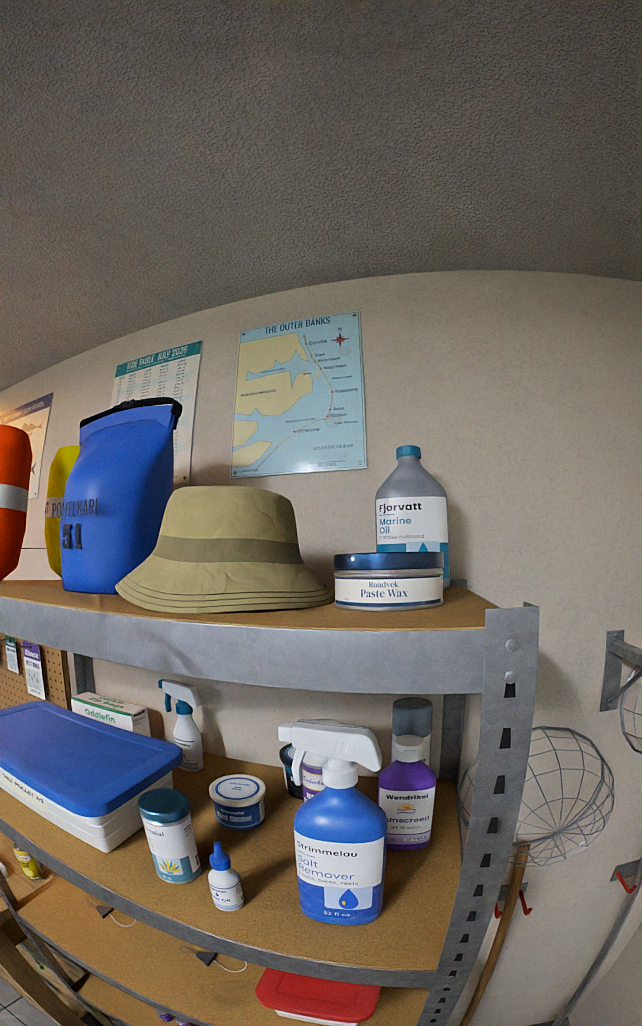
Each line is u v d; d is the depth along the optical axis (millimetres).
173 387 840
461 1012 464
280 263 707
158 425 540
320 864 288
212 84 269
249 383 791
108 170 385
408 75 265
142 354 886
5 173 296
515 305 679
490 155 395
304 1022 255
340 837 289
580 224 501
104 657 294
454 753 622
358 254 684
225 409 802
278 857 406
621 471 604
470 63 225
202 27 163
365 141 399
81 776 401
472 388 686
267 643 261
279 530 420
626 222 452
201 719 746
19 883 477
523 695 216
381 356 734
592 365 631
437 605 353
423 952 221
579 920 473
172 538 390
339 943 245
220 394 810
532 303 670
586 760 559
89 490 469
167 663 278
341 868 284
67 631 308
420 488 567
